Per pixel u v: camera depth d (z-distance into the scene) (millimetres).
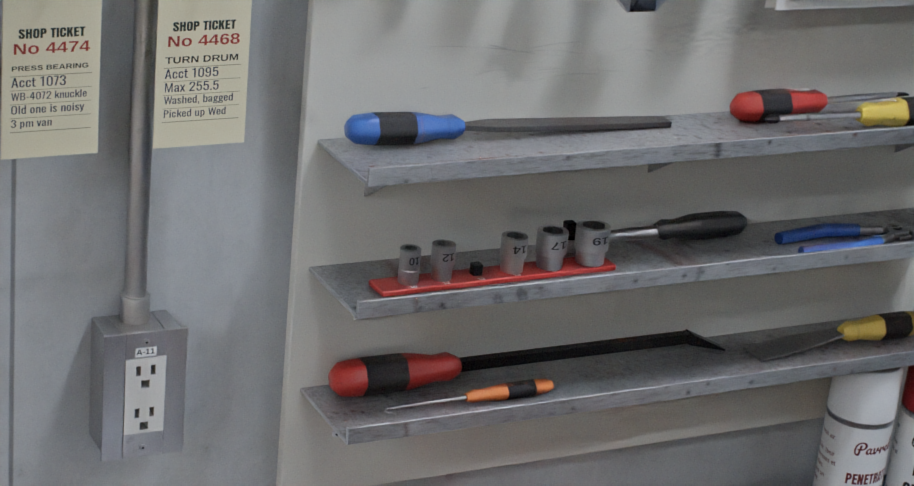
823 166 1935
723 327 1958
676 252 1836
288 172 1722
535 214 1812
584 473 1993
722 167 1883
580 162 1683
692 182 1874
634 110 1815
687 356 1907
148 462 1772
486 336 1840
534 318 1856
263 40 1665
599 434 1942
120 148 1647
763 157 1899
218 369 1767
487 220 1792
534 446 1913
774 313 1980
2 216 1625
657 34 1795
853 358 1906
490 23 1717
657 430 1972
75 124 1548
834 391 1972
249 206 1719
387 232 1752
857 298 2020
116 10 1600
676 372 1872
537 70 1755
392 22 1676
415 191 1749
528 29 1735
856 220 1956
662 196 1866
